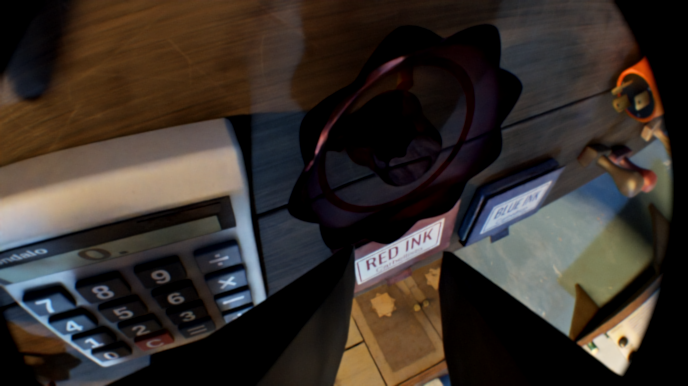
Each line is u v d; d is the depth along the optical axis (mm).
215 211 119
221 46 107
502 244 1266
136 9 88
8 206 81
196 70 109
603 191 773
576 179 355
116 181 93
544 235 1033
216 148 104
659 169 594
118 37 91
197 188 105
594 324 839
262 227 182
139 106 109
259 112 131
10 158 98
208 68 111
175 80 109
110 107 105
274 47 115
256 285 193
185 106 117
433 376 1305
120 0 85
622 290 779
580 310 877
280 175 160
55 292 124
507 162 249
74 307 134
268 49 115
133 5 87
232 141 109
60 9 78
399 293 1549
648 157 618
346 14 117
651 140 423
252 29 108
